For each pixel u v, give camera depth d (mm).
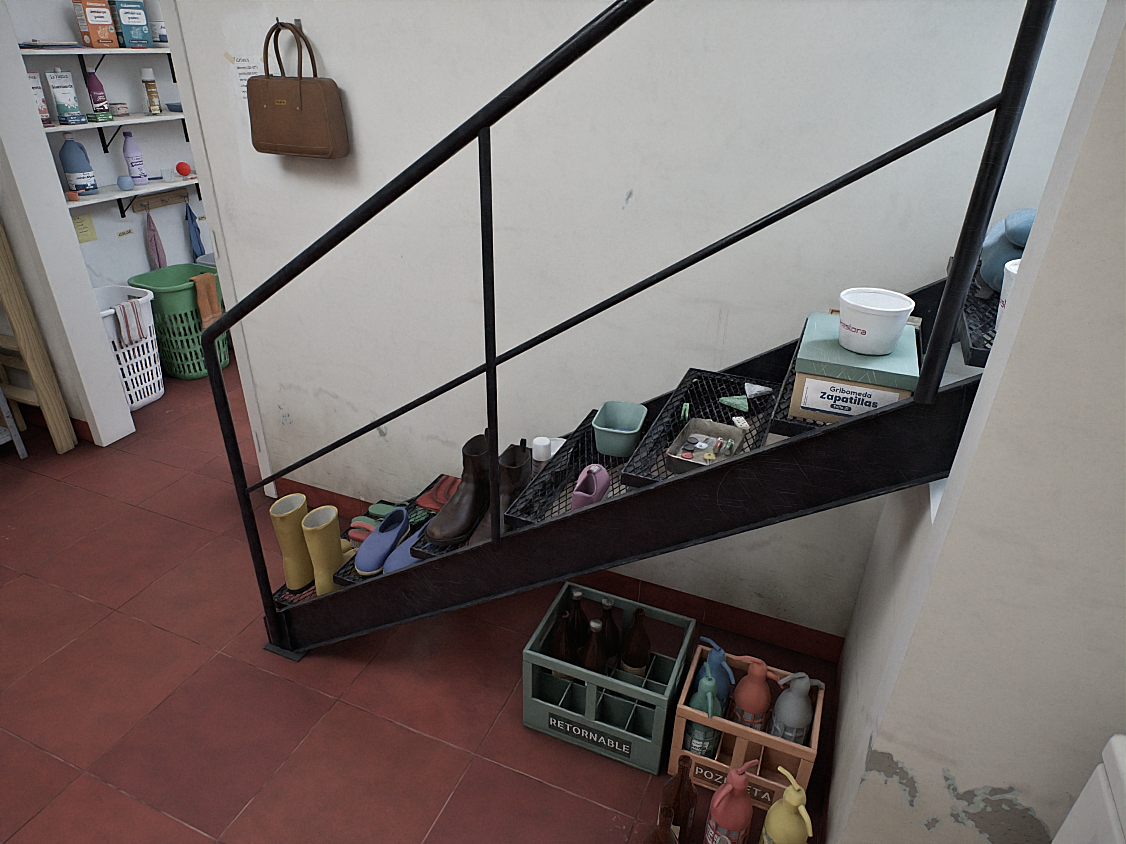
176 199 4018
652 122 1734
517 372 2211
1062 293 855
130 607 2380
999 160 941
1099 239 818
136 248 3875
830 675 2180
